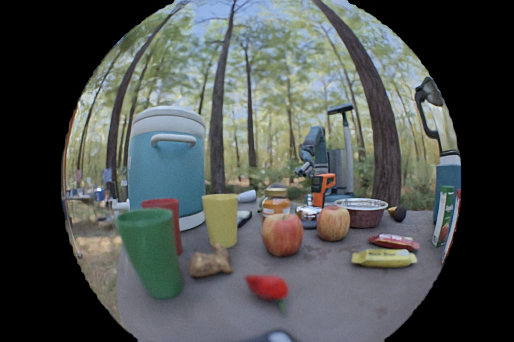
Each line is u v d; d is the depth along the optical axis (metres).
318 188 0.445
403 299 0.051
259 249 0.259
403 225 0.246
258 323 0.090
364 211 0.287
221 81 3.924
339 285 0.132
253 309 0.111
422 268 0.072
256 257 0.229
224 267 0.171
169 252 0.117
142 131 0.264
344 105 0.781
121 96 3.186
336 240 0.259
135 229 0.088
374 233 0.257
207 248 0.254
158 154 0.281
